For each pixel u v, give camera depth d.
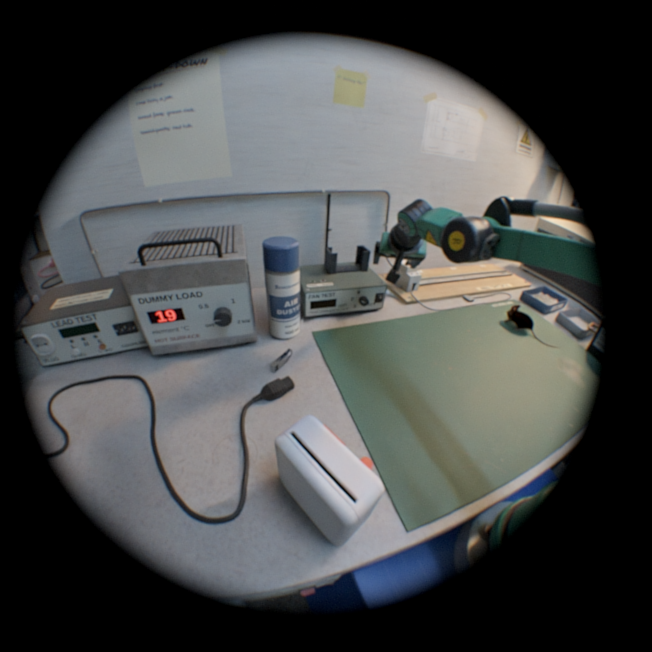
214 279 0.416
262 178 0.570
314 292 0.559
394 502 0.284
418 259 0.452
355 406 0.399
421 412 0.390
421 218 0.316
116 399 0.398
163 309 0.423
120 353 0.490
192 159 0.507
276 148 0.541
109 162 0.461
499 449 0.333
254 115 0.492
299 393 0.422
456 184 0.701
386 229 0.720
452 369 0.466
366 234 0.722
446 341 0.534
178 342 0.468
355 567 0.232
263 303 0.655
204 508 0.276
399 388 0.429
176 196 0.541
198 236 0.493
